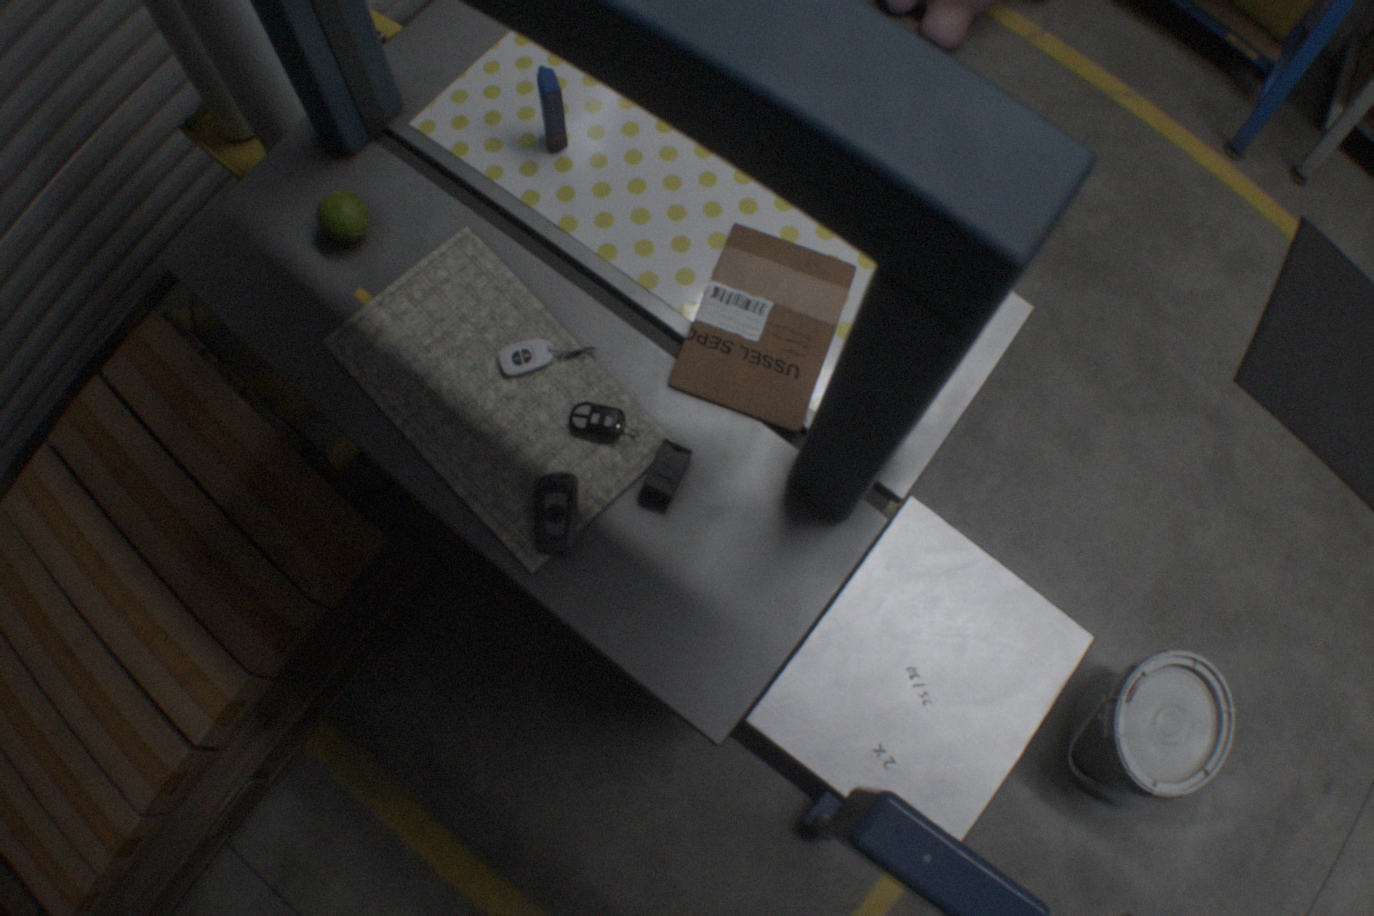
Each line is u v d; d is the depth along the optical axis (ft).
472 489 3.144
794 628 3.023
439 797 5.312
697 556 3.093
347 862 5.178
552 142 3.496
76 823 4.402
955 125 1.533
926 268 1.637
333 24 2.949
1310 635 5.562
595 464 3.171
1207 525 5.809
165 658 4.714
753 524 3.125
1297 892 5.004
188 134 4.525
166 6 3.499
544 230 3.455
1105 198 6.565
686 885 5.171
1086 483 5.898
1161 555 5.750
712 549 3.100
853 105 1.542
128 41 4.670
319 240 3.450
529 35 1.881
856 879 5.174
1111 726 4.702
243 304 3.371
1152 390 6.099
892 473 3.179
